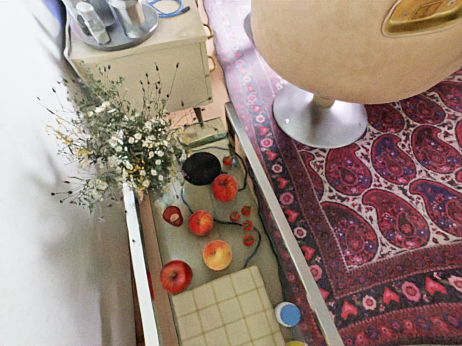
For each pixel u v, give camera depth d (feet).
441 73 2.004
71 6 1.944
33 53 1.727
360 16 1.566
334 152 3.308
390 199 2.958
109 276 1.940
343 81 2.011
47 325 1.273
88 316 1.551
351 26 1.630
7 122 1.328
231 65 4.191
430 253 2.644
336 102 3.467
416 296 2.447
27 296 1.197
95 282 1.715
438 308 2.413
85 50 2.060
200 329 1.743
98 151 1.405
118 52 2.063
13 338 1.151
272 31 2.075
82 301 1.524
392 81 1.932
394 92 2.052
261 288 1.857
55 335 1.310
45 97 1.669
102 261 1.892
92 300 1.626
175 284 1.741
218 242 1.896
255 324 1.725
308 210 2.907
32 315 1.211
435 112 3.647
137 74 2.323
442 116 3.607
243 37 4.592
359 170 3.168
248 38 4.576
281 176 3.135
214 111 3.711
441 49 1.739
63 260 1.440
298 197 2.990
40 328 1.242
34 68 1.671
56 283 1.351
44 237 1.338
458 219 2.844
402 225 2.798
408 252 2.649
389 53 1.716
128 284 2.256
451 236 2.743
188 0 2.457
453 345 2.317
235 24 4.819
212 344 1.700
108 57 2.075
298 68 2.129
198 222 1.991
